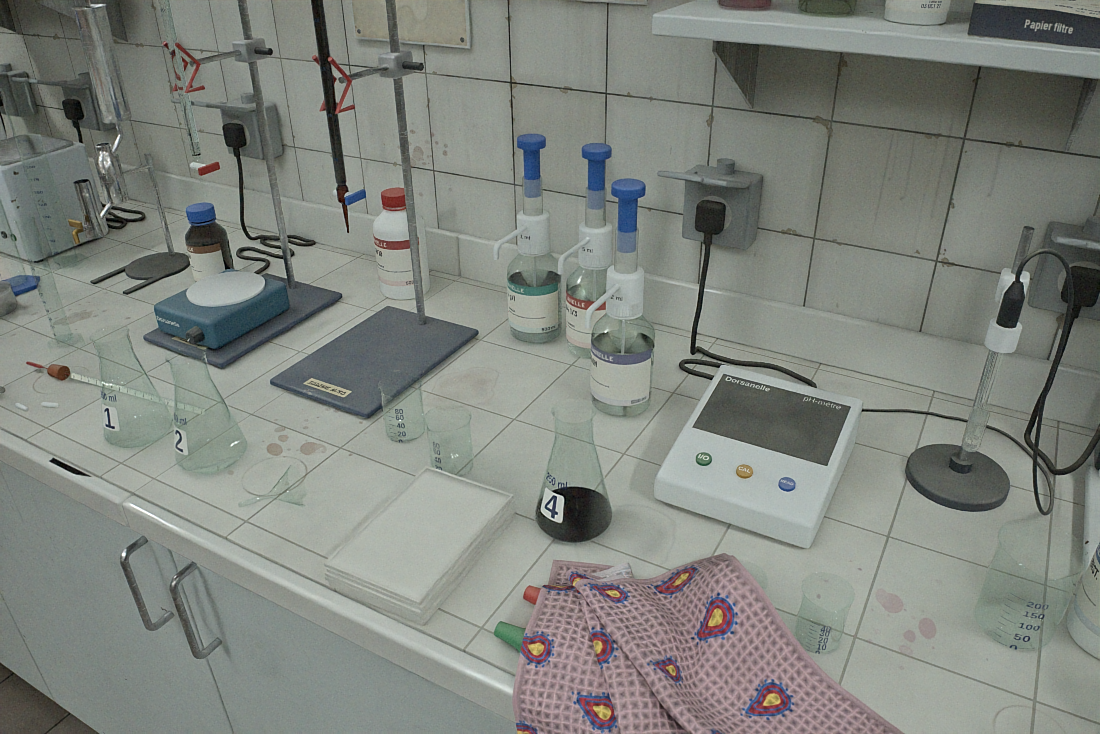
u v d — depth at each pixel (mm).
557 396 1093
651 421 1041
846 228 1069
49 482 994
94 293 1378
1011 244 979
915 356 1082
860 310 1110
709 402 963
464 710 826
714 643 701
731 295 1175
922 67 940
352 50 1326
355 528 878
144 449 1001
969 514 884
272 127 1465
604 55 1123
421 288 1209
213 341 1160
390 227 1278
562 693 686
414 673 766
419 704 865
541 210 1154
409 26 1244
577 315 1139
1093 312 918
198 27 1469
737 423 932
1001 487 901
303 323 1275
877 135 999
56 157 1463
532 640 711
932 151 976
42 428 1041
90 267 1470
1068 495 908
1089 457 965
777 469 875
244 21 1137
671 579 787
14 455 1012
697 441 918
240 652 1032
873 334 1097
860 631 751
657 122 1130
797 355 1166
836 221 1071
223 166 1604
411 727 898
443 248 1398
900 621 760
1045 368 1006
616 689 668
